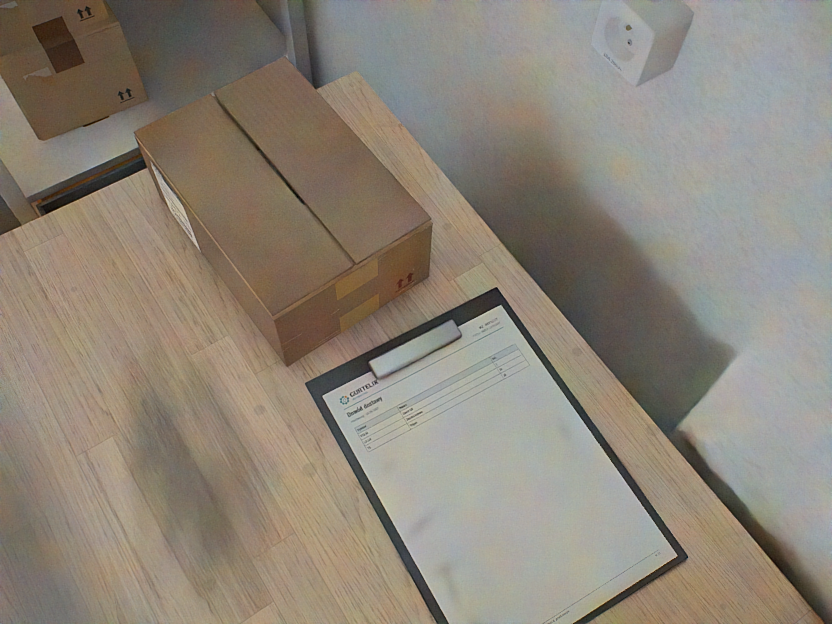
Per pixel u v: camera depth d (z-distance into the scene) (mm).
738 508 798
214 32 1574
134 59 1535
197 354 830
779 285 772
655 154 831
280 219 779
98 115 1452
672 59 735
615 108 849
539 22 888
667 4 697
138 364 823
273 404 808
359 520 757
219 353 831
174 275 872
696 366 961
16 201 1375
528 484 774
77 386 810
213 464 777
